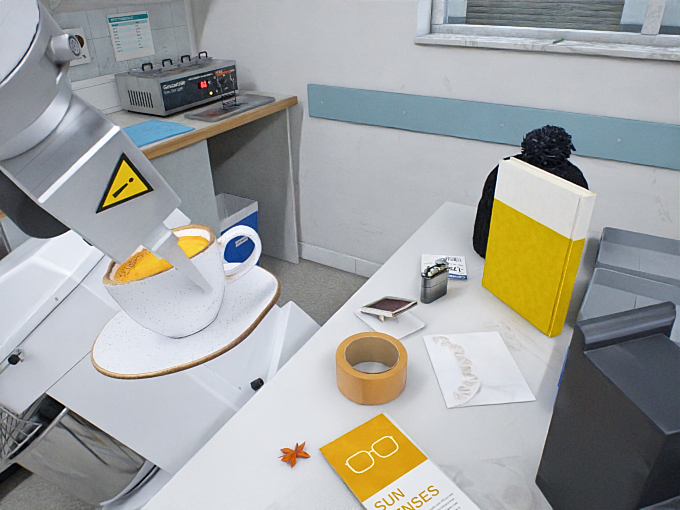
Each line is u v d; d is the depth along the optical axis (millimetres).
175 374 1033
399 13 1955
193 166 1902
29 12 181
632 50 1599
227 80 2247
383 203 2388
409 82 2059
